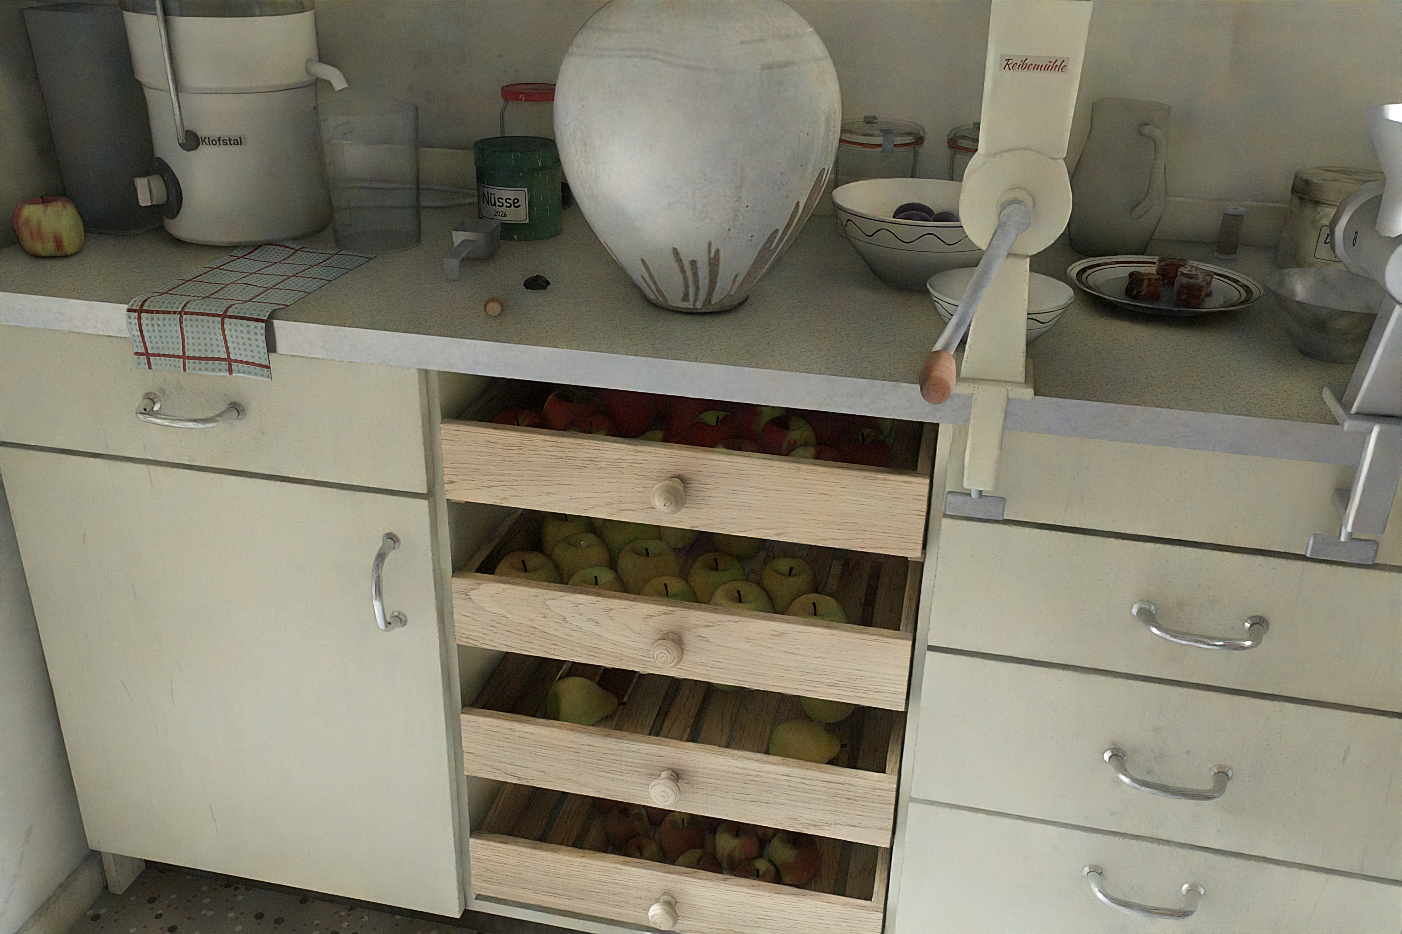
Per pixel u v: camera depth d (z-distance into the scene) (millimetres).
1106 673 1179
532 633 1316
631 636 1289
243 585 1368
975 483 1051
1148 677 1175
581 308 1213
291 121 1344
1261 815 1198
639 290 1271
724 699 1540
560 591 1288
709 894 1410
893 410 1059
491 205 1425
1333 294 1170
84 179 1489
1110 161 1365
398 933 1605
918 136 1453
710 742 1463
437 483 1280
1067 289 1114
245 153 1323
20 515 1398
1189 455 1070
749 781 1332
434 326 1155
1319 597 1096
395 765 1427
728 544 1495
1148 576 1124
